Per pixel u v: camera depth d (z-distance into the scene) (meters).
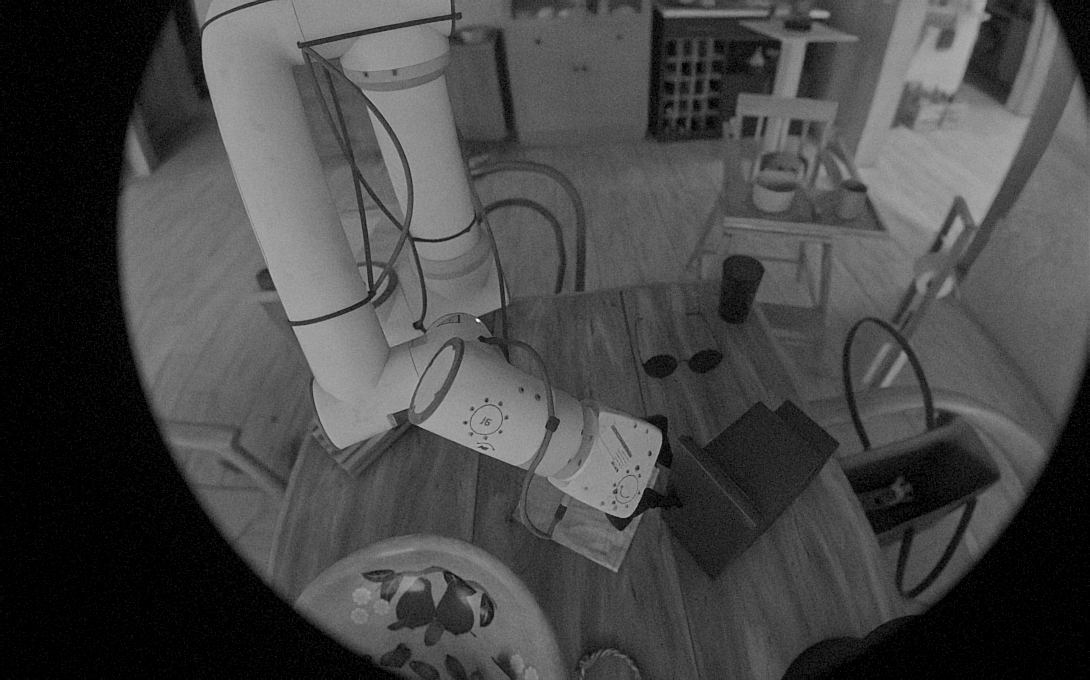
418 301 0.590
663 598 0.480
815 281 2.025
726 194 1.206
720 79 3.032
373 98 0.432
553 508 0.565
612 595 0.484
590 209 2.550
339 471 0.603
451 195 0.527
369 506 0.564
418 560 0.443
